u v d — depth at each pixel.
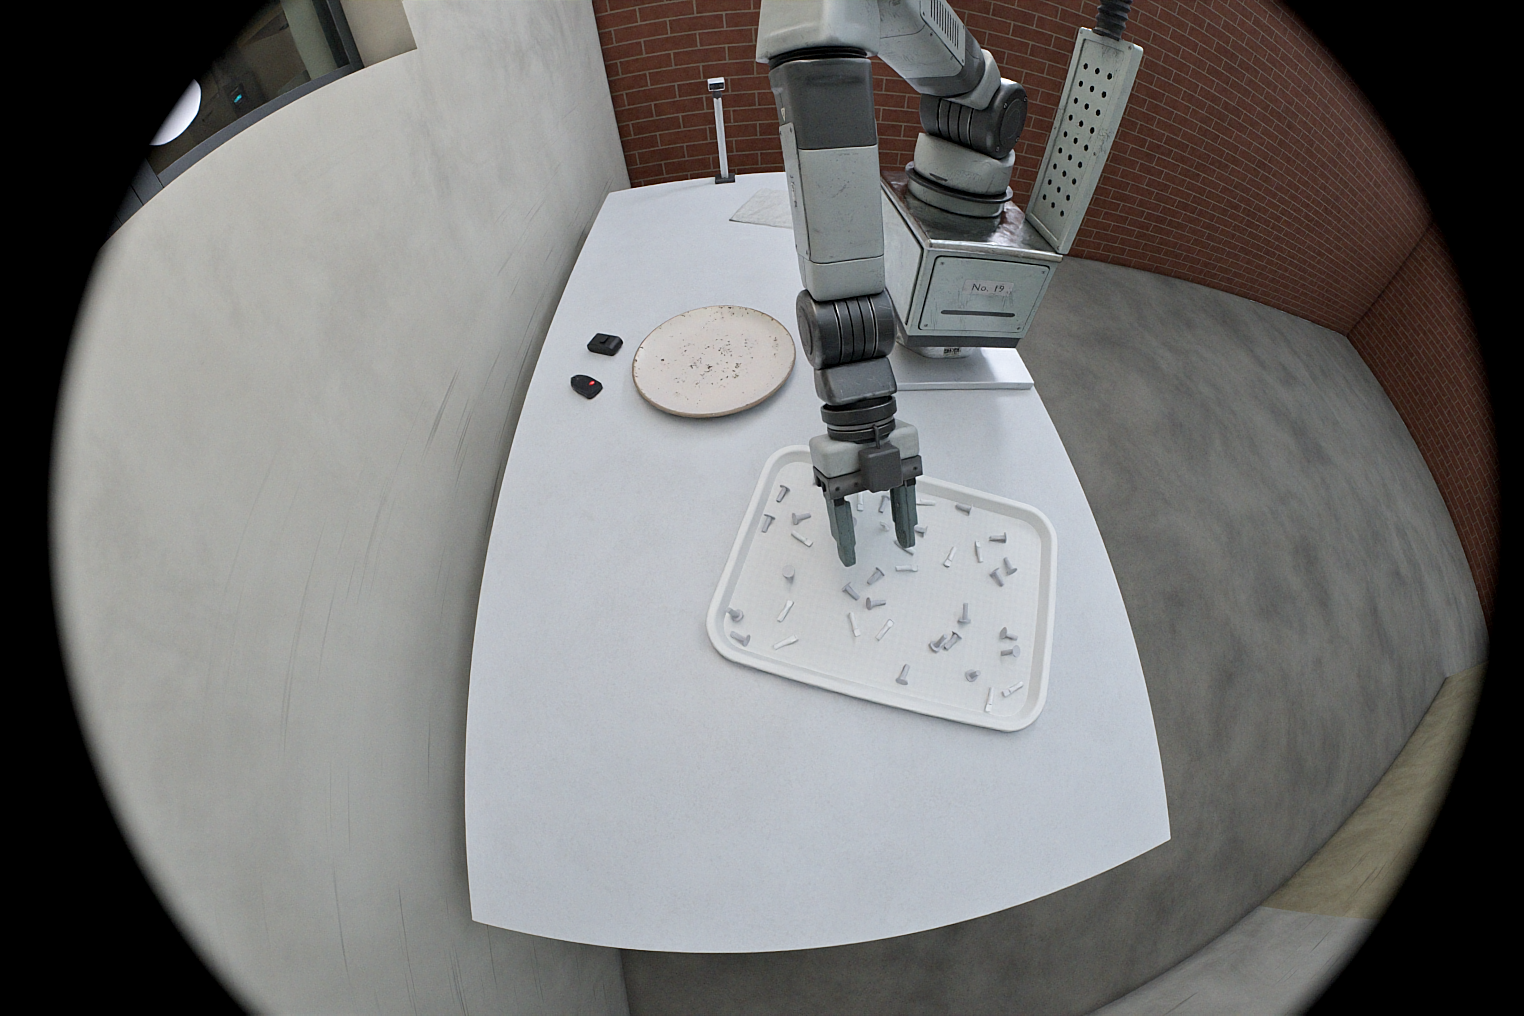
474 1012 0.309
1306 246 1.629
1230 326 2.001
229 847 0.137
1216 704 1.012
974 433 0.649
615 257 0.918
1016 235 0.492
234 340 0.216
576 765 0.446
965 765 0.438
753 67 1.314
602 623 0.527
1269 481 1.415
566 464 0.640
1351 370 1.995
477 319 0.679
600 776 0.441
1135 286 2.093
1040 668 0.469
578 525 0.591
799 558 0.559
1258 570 1.217
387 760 0.381
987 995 0.701
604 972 0.690
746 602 0.535
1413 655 0.856
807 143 0.243
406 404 0.503
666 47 1.188
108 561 0.093
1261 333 2.019
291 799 0.228
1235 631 1.118
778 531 0.577
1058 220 0.456
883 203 0.597
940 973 0.754
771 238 0.926
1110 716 0.446
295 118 0.196
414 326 0.508
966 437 0.645
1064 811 0.399
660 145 1.594
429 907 0.347
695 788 0.437
